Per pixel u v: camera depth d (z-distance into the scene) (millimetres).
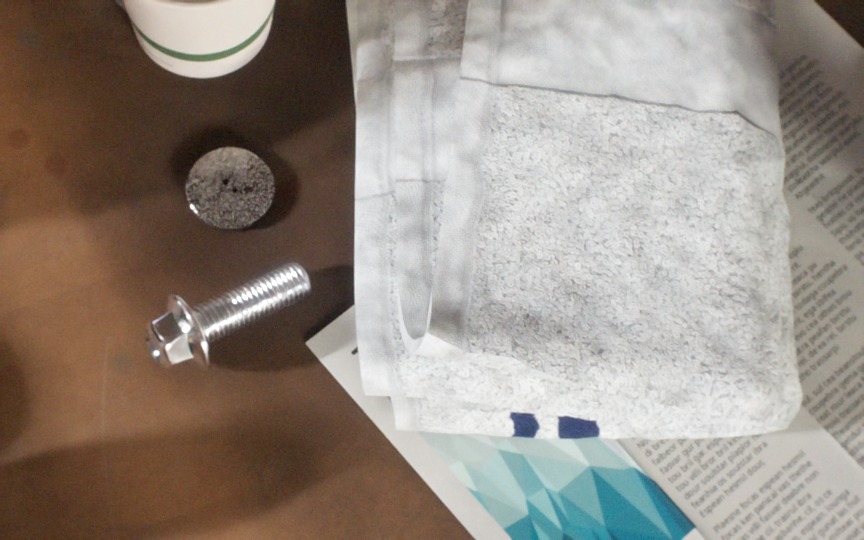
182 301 498
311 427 513
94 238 531
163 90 549
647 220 506
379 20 544
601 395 492
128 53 553
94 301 523
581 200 507
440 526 504
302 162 543
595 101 519
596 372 480
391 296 504
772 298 505
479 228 502
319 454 510
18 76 549
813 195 548
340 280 530
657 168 512
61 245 529
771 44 543
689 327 492
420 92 524
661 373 484
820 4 575
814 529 509
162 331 497
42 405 511
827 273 539
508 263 498
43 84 548
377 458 510
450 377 487
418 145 517
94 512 500
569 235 503
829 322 533
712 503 510
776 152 528
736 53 530
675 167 513
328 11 564
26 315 521
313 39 560
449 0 534
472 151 511
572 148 513
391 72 534
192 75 549
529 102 518
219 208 531
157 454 508
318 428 513
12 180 536
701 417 495
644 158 513
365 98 535
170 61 542
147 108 547
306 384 518
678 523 507
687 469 513
